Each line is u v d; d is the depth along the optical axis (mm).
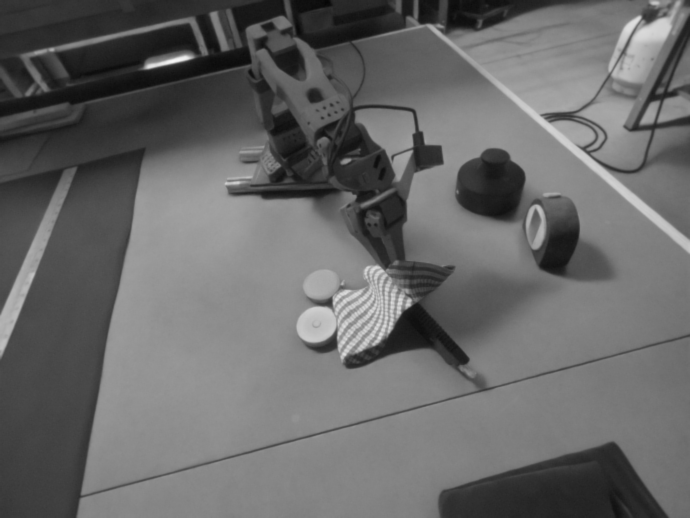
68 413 437
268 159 658
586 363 400
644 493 317
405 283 417
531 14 2997
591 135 1893
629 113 1845
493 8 2951
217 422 408
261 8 3040
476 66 869
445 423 377
